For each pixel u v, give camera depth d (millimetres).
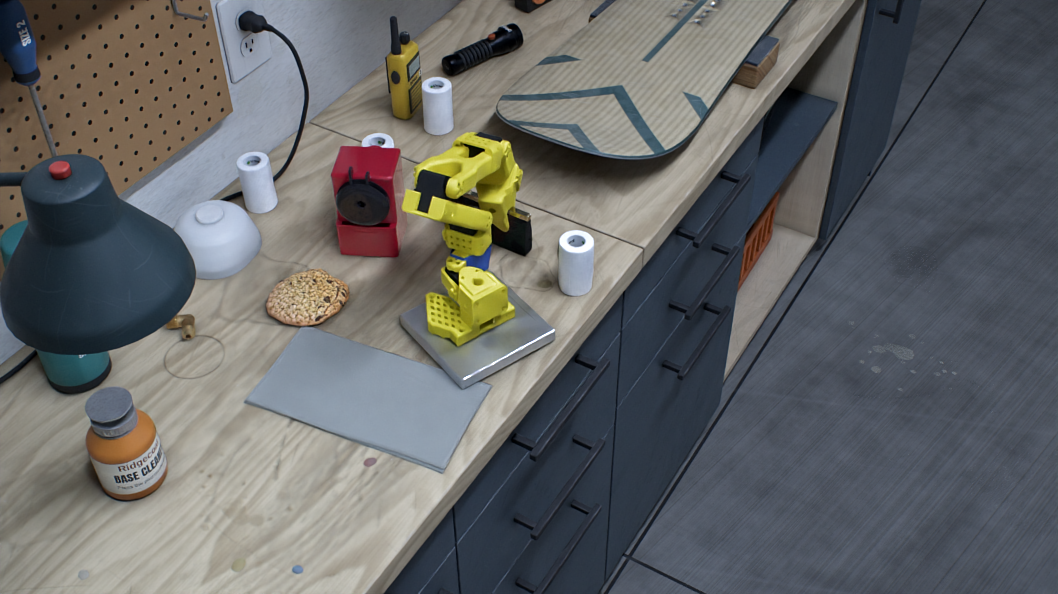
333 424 1358
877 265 2899
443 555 1417
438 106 1739
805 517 2356
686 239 1827
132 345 1460
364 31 1857
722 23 1896
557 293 1520
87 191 855
